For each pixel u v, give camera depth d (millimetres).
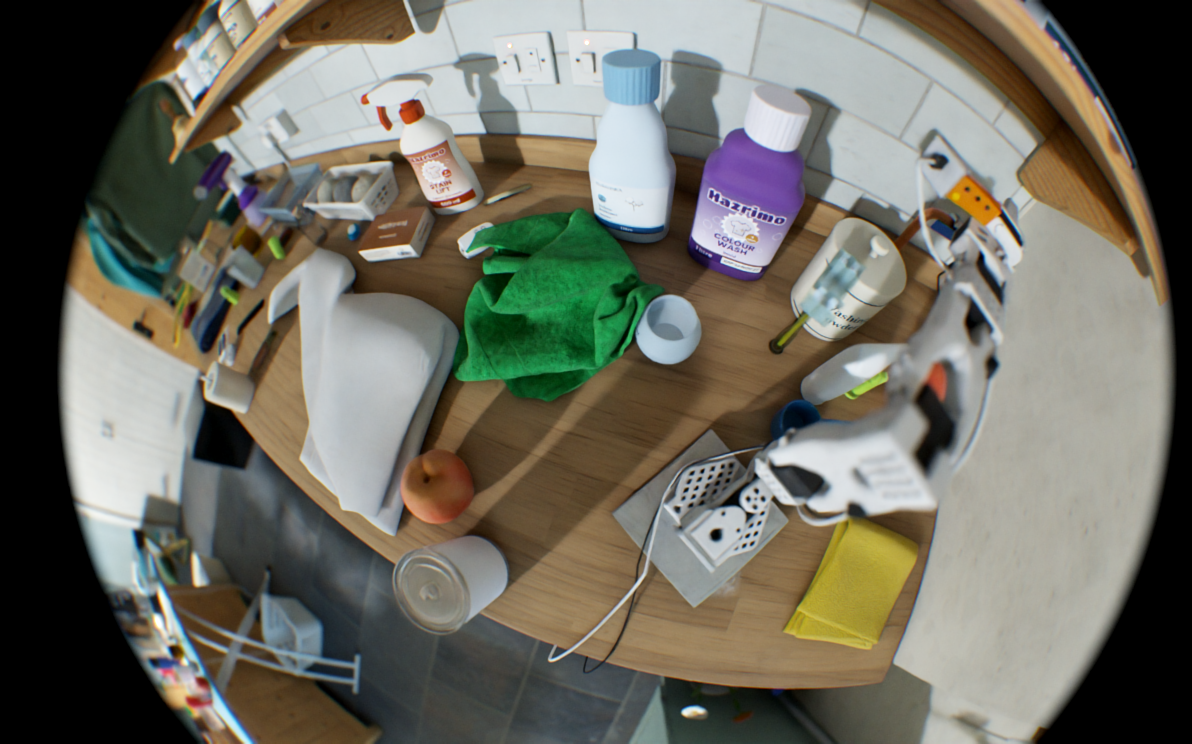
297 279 463
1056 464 135
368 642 996
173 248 373
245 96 299
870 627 271
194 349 469
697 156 431
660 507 334
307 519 1181
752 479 287
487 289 393
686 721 661
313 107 404
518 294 375
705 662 291
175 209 330
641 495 345
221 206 565
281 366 426
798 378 390
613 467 368
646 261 446
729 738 570
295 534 1150
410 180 537
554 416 387
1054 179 98
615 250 413
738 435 372
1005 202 146
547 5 248
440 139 360
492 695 950
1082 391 110
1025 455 191
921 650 222
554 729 895
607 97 262
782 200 290
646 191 361
